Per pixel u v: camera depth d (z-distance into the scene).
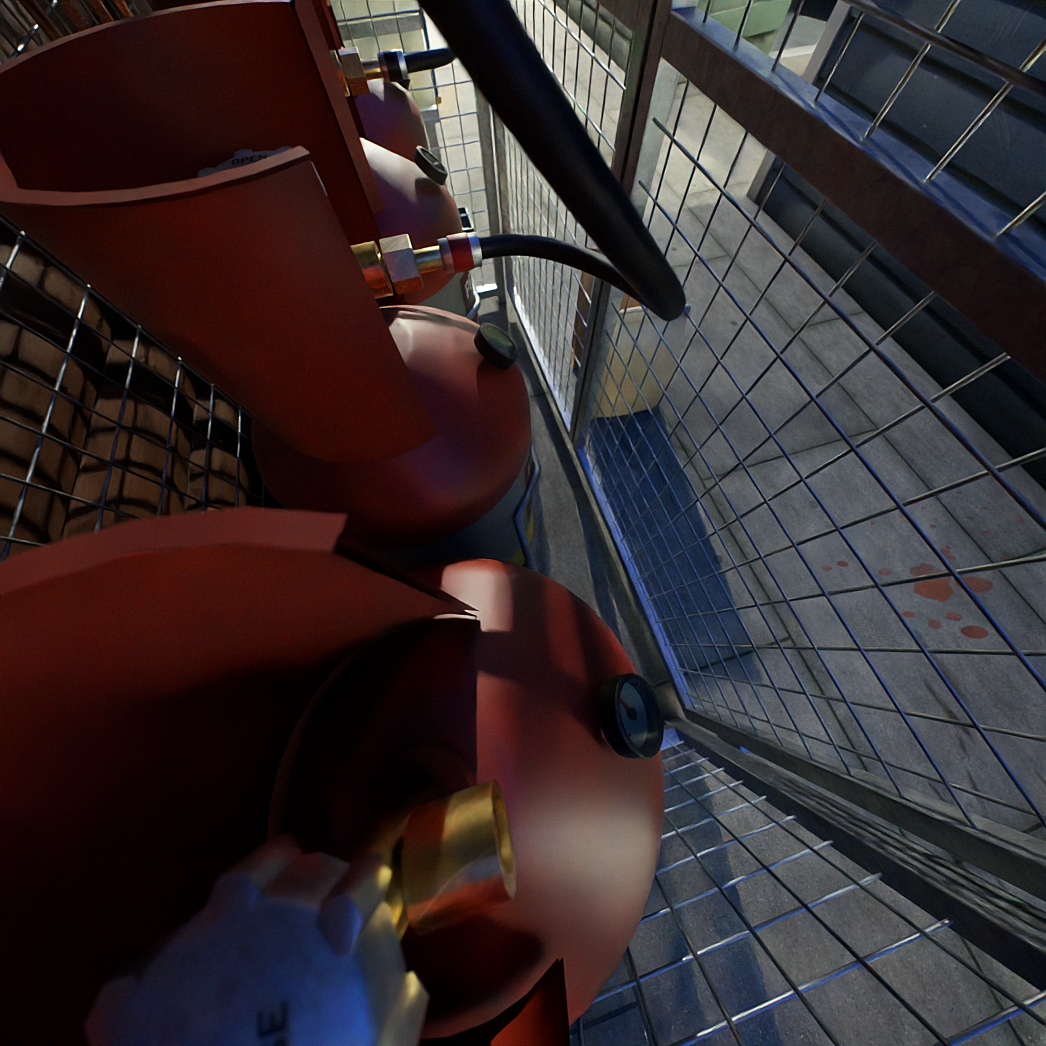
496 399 0.338
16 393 0.307
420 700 0.195
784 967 0.590
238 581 0.093
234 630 0.122
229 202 0.126
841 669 0.766
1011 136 0.822
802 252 1.334
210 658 0.127
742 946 0.601
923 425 1.012
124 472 0.381
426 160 0.462
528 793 0.180
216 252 0.137
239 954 0.070
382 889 0.081
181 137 0.222
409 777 0.168
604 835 0.196
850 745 0.711
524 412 0.364
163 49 0.198
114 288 0.153
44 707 0.091
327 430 0.247
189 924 0.073
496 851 0.110
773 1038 0.559
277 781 0.211
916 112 0.957
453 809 0.121
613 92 1.912
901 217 0.182
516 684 0.210
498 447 0.333
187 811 0.151
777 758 0.427
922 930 0.228
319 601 0.131
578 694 0.223
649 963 0.595
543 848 0.177
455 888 0.107
